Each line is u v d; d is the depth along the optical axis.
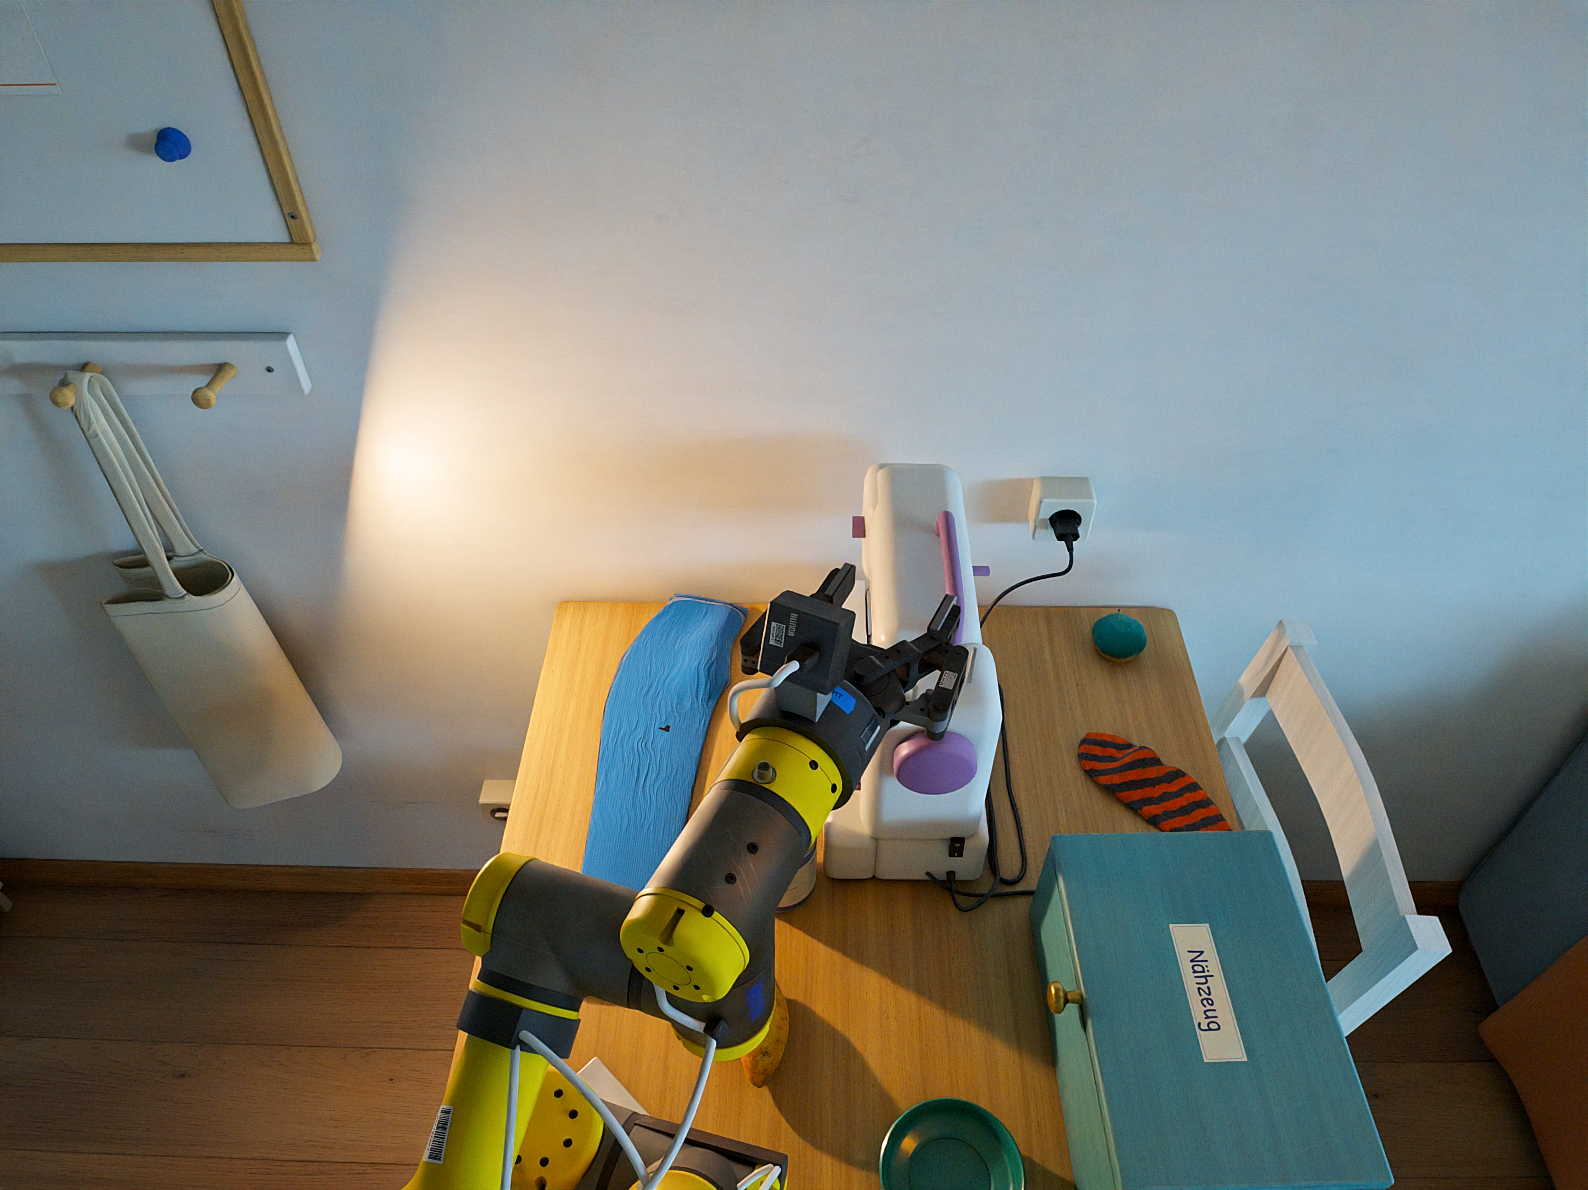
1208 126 0.996
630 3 0.930
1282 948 0.952
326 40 0.954
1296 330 1.146
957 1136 0.975
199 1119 1.696
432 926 1.928
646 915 0.532
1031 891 1.147
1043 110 0.989
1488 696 1.565
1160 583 1.413
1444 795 1.741
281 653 1.469
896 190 1.046
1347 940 1.912
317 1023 1.806
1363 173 1.024
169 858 1.938
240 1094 1.724
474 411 1.237
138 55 0.951
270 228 1.067
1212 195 1.043
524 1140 0.777
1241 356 1.170
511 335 1.166
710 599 1.412
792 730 0.613
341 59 0.965
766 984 0.603
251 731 1.495
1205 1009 0.914
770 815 0.574
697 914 0.529
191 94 0.975
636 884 1.144
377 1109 1.711
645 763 1.251
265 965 1.875
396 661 1.545
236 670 1.420
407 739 1.674
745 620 1.420
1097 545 1.368
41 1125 1.686
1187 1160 0.832
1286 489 1.299
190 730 1.480
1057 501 1.263
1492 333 1.143
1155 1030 0.902
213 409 1.239
